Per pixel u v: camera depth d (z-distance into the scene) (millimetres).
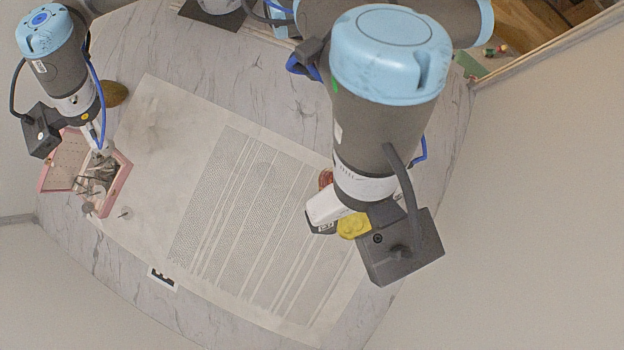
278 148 543
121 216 501
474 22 164
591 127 191
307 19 171
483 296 290
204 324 528
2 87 324
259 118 546
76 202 539
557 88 270
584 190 185
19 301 284
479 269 327
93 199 514
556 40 262
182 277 532
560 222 210
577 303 139
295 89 548
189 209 538
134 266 533
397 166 130
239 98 548
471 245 374
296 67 183
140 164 542
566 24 1510
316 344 525
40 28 137
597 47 180
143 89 549
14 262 352
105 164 490
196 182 540
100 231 536
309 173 541
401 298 503
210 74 550
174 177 541
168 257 534
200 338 526
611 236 128
